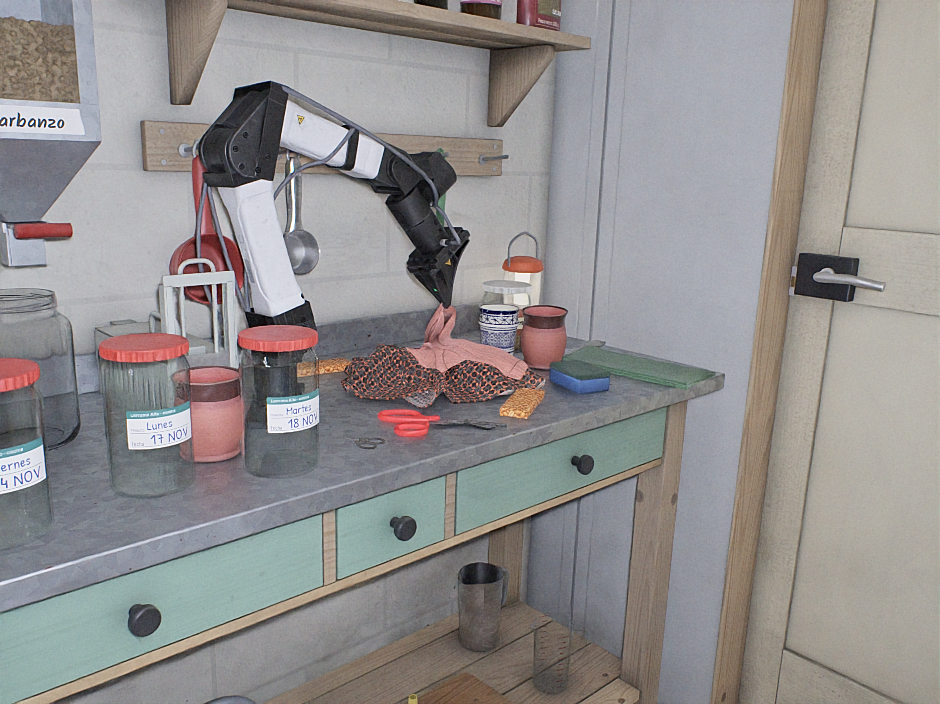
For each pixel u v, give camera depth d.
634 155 1.694
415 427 1.131
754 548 1.712
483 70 1.675
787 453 1.646
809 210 1.544
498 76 1.662
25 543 0.772
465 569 1.752
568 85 1.796
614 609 1.911
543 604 2.089
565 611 2.033
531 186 1.839
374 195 1.553
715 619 1.706
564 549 2.005
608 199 1.759
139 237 1.269
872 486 1.541
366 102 1.500
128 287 1.272
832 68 1.477
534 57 1.584
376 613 1.776
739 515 1.633
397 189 1.256
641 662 1.607
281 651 1.620
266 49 1.348
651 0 1.614
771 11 1.439
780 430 1.650
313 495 0.912
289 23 1.367
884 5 1.410
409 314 1.646
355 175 1.227
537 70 1.584
